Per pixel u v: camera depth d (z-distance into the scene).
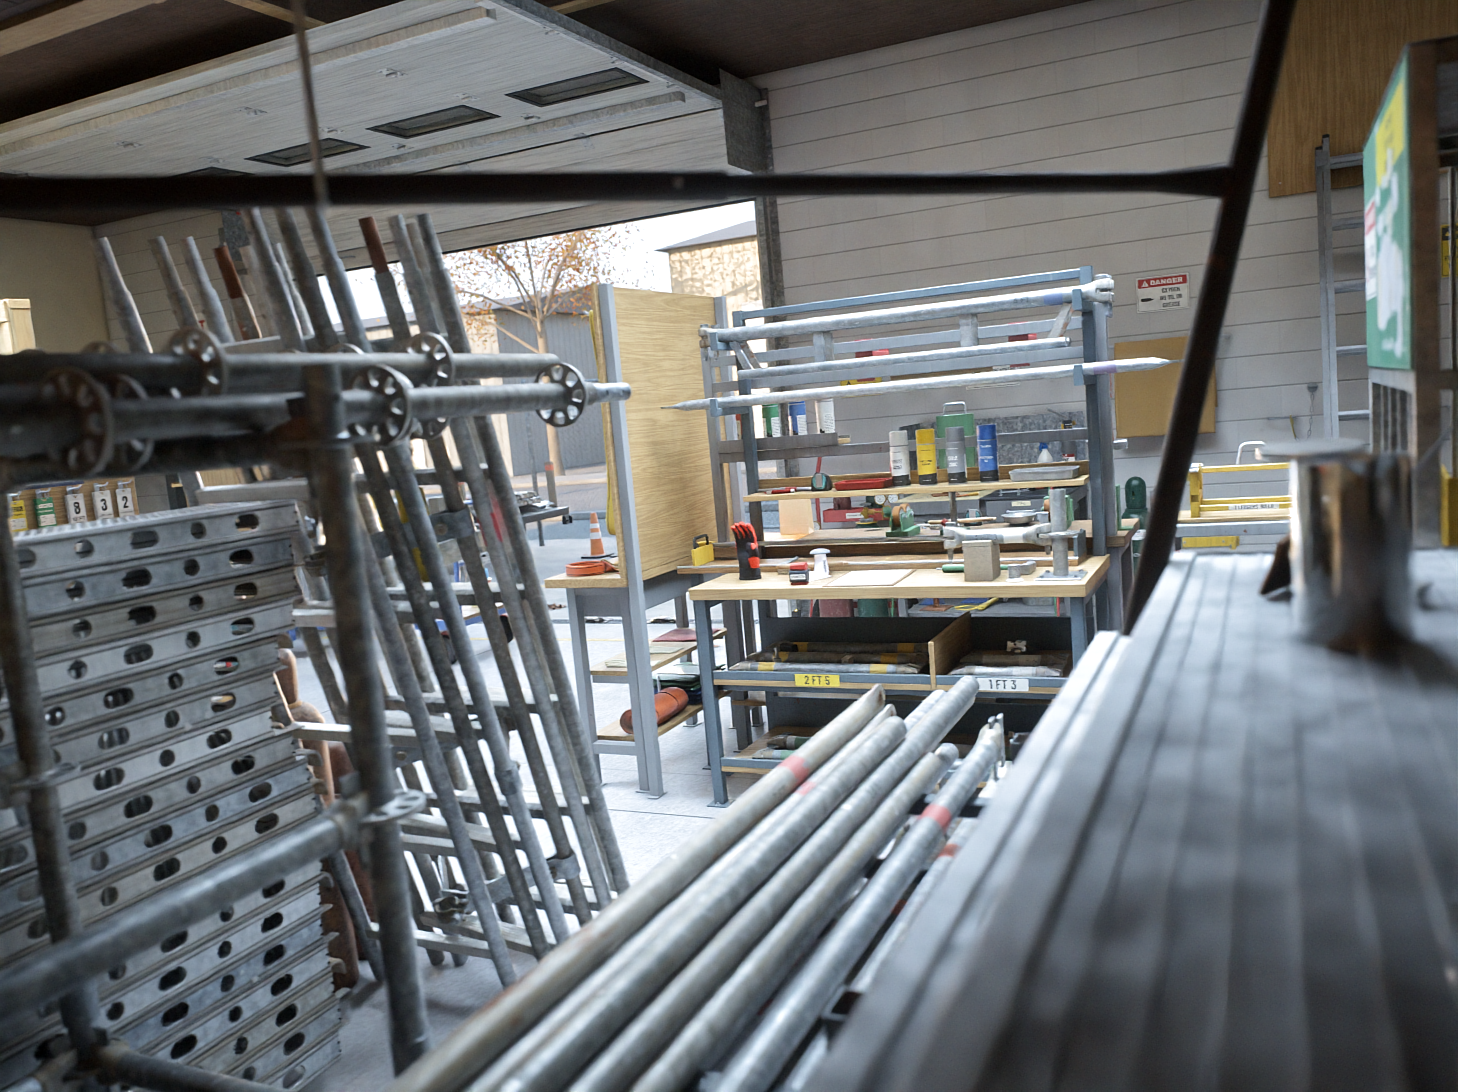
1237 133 1.481
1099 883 0.600
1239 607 1.237
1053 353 3.972
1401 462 0.992
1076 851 0.634
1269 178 5.597
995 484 3.934
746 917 1.492
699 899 1.455
